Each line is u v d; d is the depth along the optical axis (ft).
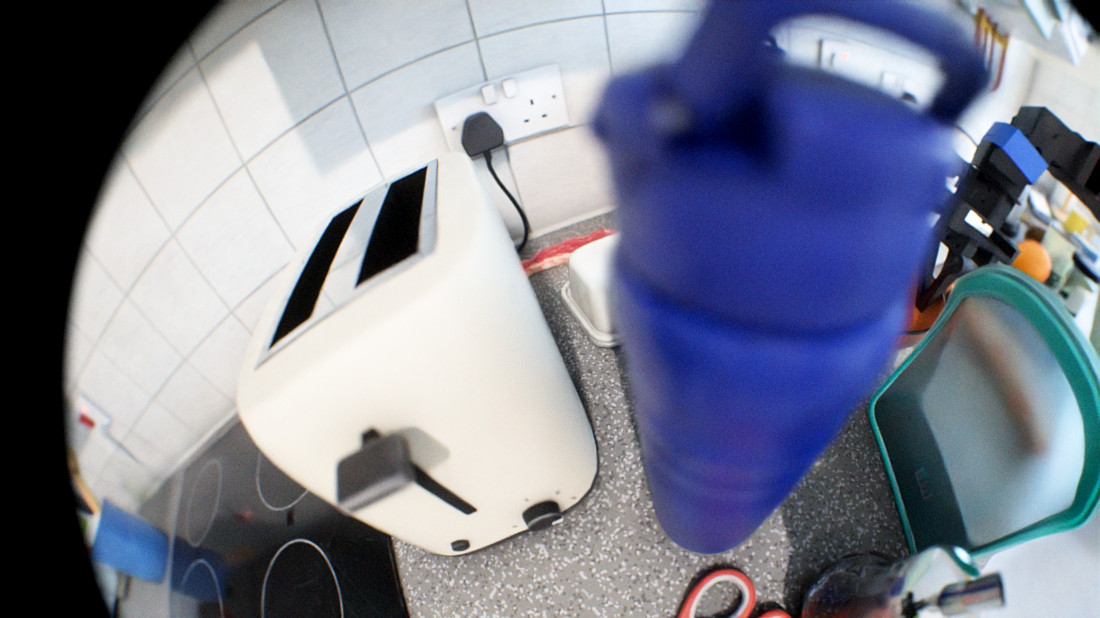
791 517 0.758
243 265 0.804
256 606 0.580
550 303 1.239
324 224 0.599
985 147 0.486
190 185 0.427
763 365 0.189
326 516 0.795
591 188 1.482
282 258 0.920
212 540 0.695
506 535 0.724
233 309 0.871
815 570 0.679
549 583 0.717
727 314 0.177
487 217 0.437
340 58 0.540
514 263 0.474
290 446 0.312
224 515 0.770
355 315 0.331
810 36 1.125
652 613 0.667
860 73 1.375
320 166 0.791
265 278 0.914
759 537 0.741
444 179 0.563
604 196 1.543
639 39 0.987
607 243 1.104
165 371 0.697
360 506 0.308
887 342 0.189
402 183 0.678
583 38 0.913
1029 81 1.610
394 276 0.365
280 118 0.552
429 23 0.620
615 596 0.694
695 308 0.186
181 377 0.791
